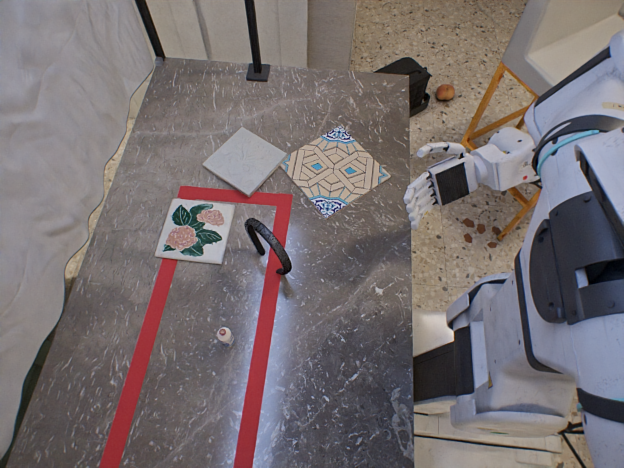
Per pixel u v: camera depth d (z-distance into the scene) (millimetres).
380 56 2387
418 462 1131
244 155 1074
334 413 814
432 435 1128
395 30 2489
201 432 797
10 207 759
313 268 952
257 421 806
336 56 1894
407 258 965
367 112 1165
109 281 934
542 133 505
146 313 901
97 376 842
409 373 849
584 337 356
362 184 1047
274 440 792
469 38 2461
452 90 2178
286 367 852
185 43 1738
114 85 1065
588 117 421
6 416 778
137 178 1059
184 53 1799
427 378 914
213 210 1004
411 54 2396
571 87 493
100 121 1005
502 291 577
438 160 2057
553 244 412
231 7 1598
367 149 1107
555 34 1306
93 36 956
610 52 451
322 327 890
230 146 1090
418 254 1826
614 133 302
